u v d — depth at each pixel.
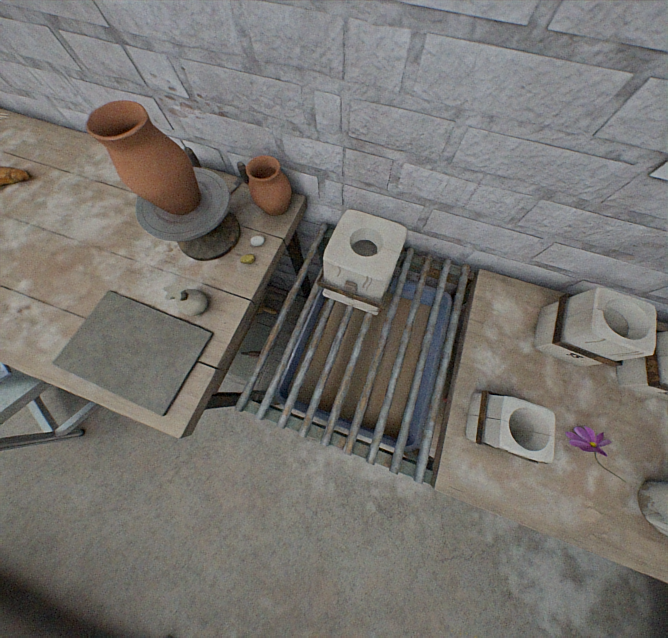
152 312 0.546
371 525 1.134
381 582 1.068
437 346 0.738
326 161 0.557
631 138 0.348
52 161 0.706
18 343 0.532
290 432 1.260
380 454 0.555
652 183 0.388
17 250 0.609
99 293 0.571
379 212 0.644
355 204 0.648
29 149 0.721
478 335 0.624
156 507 1.154
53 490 1.175
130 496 1.168
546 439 0.443
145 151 0.381
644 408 0.568
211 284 0.580
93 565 1.084
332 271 0.512
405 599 1.050
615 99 0.321
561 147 0.387
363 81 0.395
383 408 0.569
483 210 0.534
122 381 0.497
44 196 0.664
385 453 0.556
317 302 0.793
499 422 0.455
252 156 0.623
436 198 0.548
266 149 0.585
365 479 1.193
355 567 1.084
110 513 1.146
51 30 0.499
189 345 0.522
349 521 1.139
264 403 0.569
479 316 0.640
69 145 0.727
